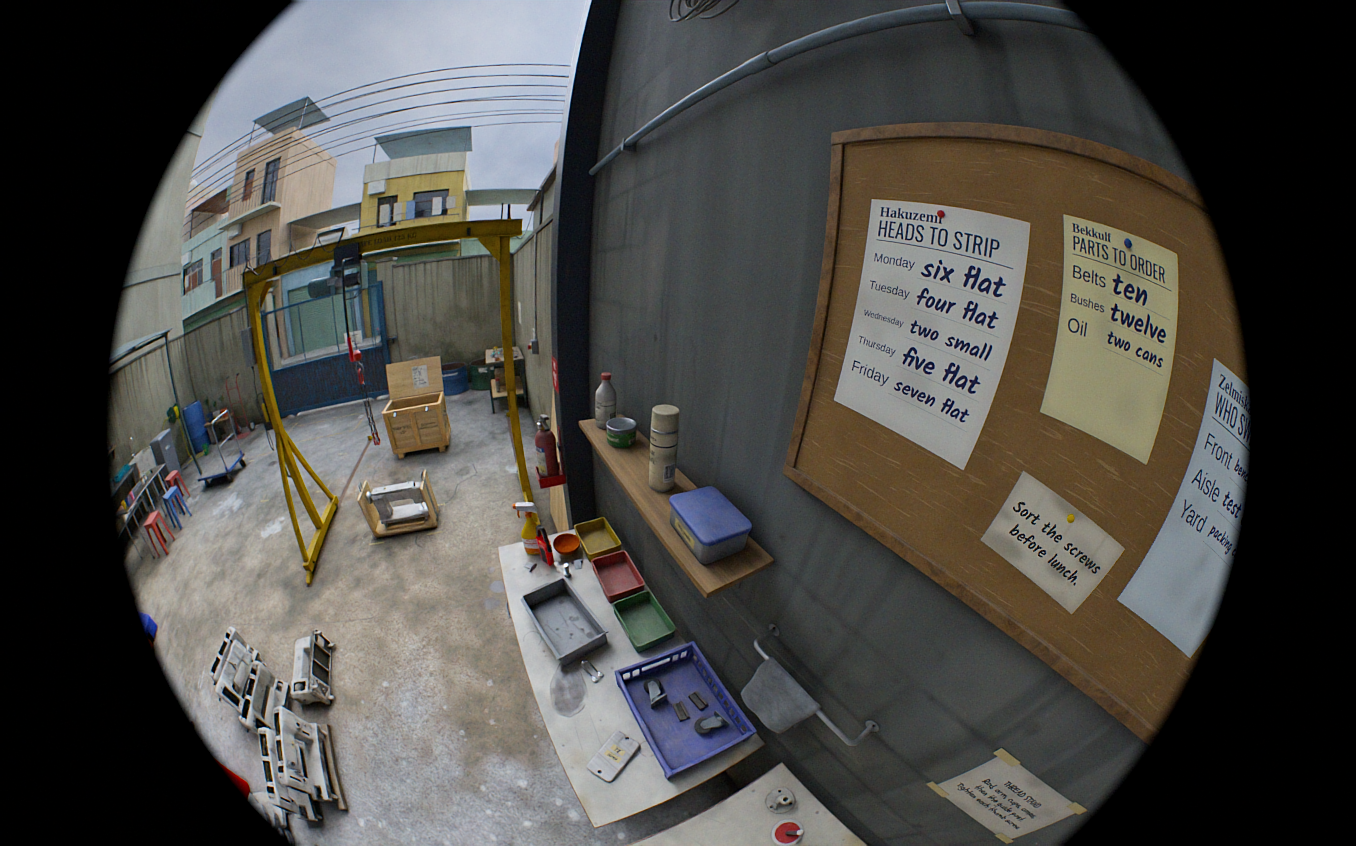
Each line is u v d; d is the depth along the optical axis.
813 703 0.475
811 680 0.565
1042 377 0.207
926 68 0.185
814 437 0.502
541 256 2.460
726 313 0.657
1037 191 0.151
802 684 0.589
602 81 0.972
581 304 1.418
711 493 0.724
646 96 0.746
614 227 1.078
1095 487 0.155
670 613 1.185
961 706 0.270
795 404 0.544
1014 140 0.143
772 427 0.600
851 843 0.318
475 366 5.070
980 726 0.228
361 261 1.408
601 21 0.779
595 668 0.892
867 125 0.301
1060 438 0.194
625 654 0.966
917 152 0.254
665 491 0.833
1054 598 0.182
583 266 1.349
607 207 1.113
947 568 0.320
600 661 0.929
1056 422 0.197
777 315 0.543
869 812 0.359
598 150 1.131
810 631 0.564
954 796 0.202
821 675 0.539
